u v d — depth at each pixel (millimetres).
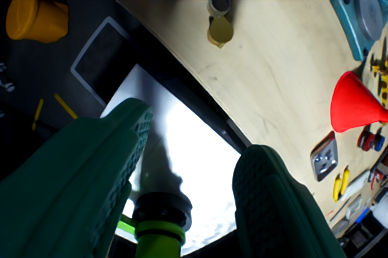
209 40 142
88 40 807
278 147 200
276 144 198
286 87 168
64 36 754
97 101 986
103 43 834
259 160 56
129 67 926
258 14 134
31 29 443
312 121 191
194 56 148
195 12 130
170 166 325
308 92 173
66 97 935
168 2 123
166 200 327
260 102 173
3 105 809
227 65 154
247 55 151
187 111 284
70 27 738
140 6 121
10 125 907
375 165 279
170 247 248
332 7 126
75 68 863
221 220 421
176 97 273
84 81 912
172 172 332
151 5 122
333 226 403
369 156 262
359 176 279
